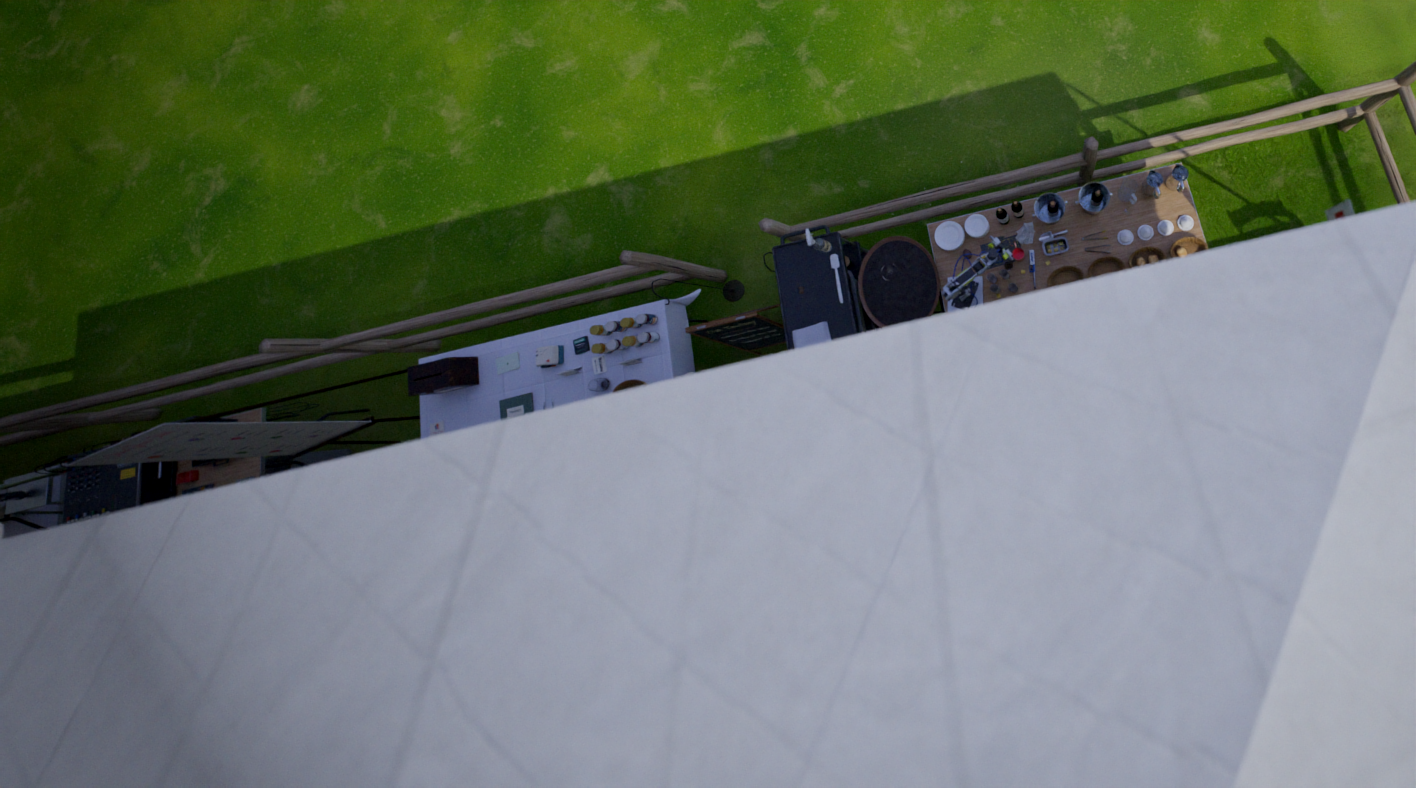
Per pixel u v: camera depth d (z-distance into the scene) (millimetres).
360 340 3816
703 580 1548
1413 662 1387
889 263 3608
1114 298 1796
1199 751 1221
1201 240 3483
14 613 1782
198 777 1478
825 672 1405
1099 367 1693
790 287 3524
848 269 3882
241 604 1696
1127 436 1583
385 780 1404
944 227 3623
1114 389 1654
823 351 1845
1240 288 1754
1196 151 4087
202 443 3276
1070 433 1610
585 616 1539
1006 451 1611
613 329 3596
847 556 1530
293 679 1566
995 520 1524
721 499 1652
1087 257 3580
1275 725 1241
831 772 1305
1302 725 1261
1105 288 1818
